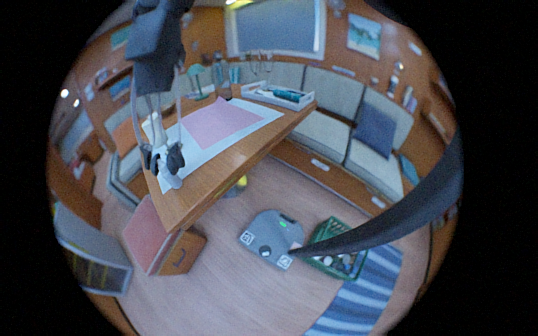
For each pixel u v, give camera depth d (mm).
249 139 293
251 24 905
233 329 294
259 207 917
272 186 1033
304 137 765
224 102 470
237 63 1272
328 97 896
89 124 1039
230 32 1104
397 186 430
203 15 673
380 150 594
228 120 362
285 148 1009
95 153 1456
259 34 997
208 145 285
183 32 733
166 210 178
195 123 371
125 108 686
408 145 575
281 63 972
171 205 185
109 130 604
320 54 800
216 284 541
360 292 330
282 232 642
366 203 687
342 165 692
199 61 1248
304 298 444
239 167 241
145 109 900
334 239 203
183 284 502
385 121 536
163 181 220
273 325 319
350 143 727
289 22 682
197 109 462
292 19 629
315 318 304
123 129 695
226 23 975
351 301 307
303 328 260
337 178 801
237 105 445
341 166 720
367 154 629
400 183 439
